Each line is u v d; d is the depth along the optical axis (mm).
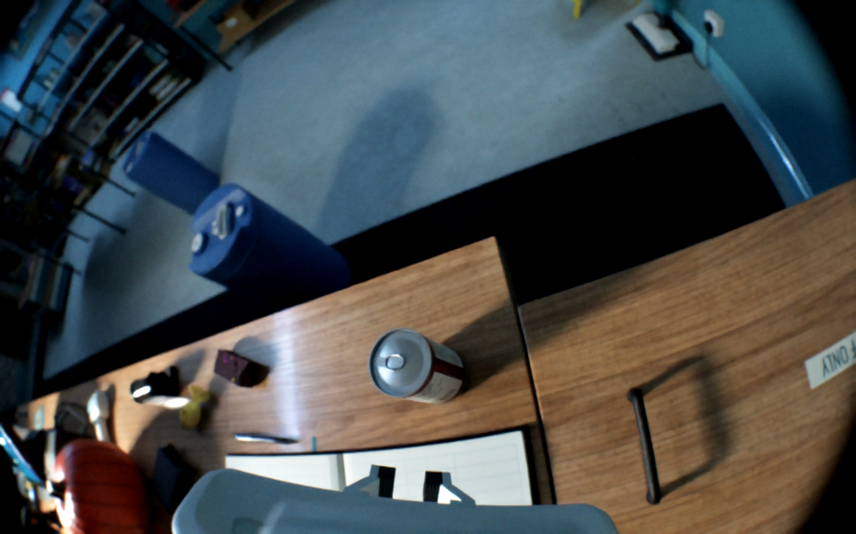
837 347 287
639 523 345
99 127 3989
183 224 2747
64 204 4500
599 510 169
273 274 1447
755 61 1003
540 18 1925
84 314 3340
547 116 1692
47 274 3631
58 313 3738
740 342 361
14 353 5319
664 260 437
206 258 1308
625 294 447
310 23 3043
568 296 479
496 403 473
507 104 1809
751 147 1212
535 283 1471
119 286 3024
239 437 611
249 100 2956
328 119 2352
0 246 4574
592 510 169
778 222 372
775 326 343
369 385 555
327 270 1678
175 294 2492
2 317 5584
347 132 2224
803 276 337
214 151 2911
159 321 2490
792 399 304
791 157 1019
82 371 3001
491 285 529
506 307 510
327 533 60
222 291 2247
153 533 651
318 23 2971
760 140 1196
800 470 267
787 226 364
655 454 368
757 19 849
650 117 1467
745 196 1182
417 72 2162
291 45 3019
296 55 2895
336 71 2527
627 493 366
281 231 1454
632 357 420
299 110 2540
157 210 3082
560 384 448
